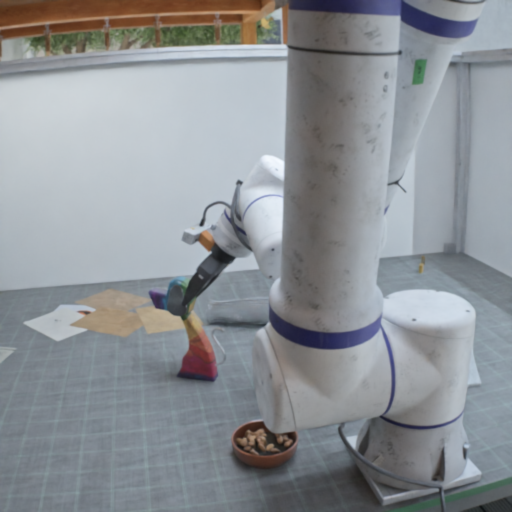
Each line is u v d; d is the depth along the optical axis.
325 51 0.576
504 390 1.141
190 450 0.995
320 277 0.692
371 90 0.594
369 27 0.562
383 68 0.591
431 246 2.179
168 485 0.895
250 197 1.052
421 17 0.633
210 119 1.877
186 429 1.064
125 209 1.897
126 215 1.903
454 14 0.618
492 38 12.608
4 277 1.864
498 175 1.892
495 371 1.228
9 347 1.423
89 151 1.820
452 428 0.834
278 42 11.629
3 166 1.768
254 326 1.550
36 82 1.721
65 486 0.880
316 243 0.675
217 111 1.875
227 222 1.102
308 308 0.716
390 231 2.123
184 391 1.210
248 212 1.032
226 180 1.944
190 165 1.904
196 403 1.160
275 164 1.067
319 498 0.855
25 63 1.669
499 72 1.800
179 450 0.995
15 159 1.772
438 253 2.177
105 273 1.939
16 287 1.883
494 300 1.662
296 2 0.580
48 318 1.619
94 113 1.791
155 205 1.915
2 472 0.904
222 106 1.874
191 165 1.905
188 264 1.993
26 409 1.121
